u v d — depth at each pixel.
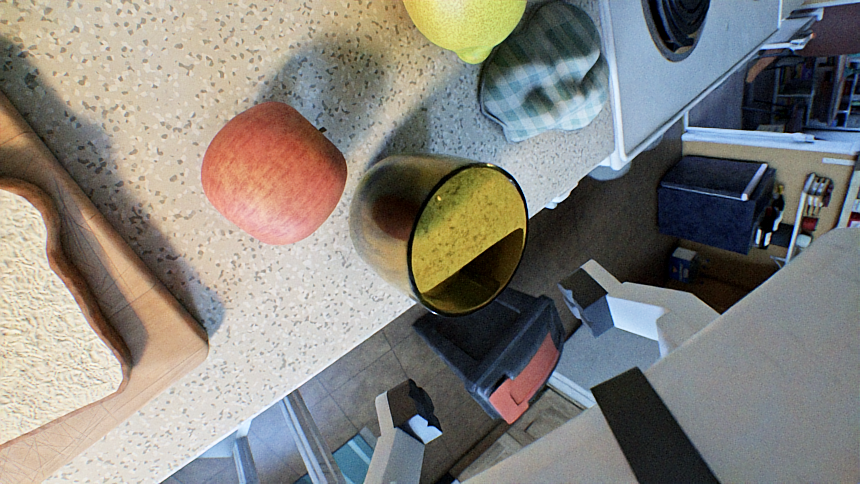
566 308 2.159
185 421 0.201
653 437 0.065
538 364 1.197
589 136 0.345
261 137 0.136
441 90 0.241
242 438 1.050
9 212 0.115
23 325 0.125
